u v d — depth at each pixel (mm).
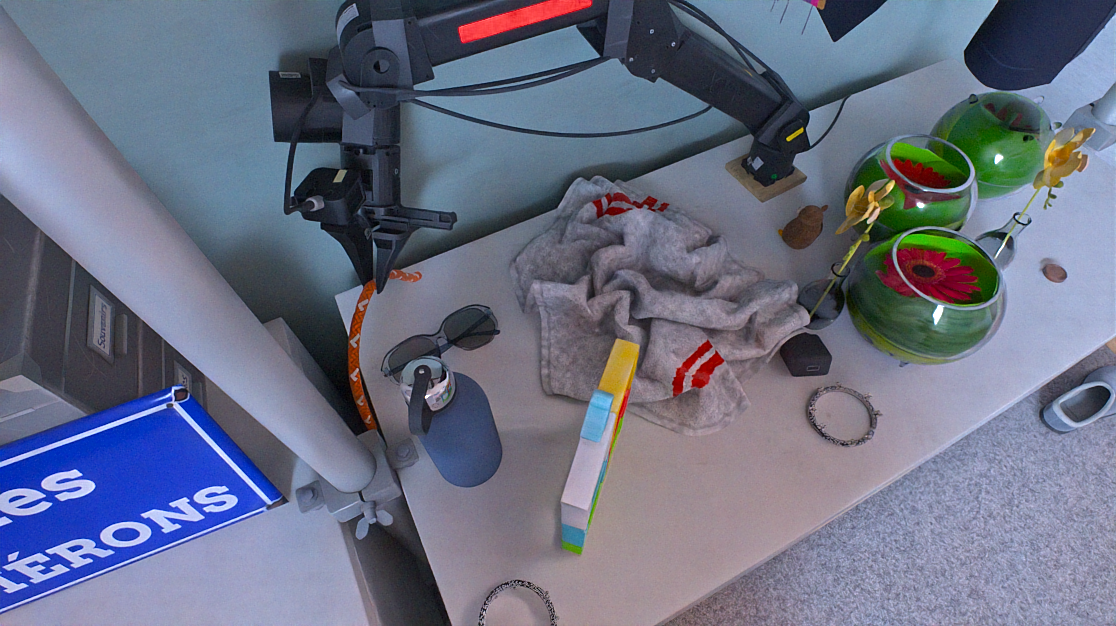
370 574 608
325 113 510
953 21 1010
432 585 1059
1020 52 290
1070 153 584
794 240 740
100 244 250
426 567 899
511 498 588
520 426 632
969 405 634
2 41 191
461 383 473
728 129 943
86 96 484
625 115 809
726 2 738
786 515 573
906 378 654
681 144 916
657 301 651
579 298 650
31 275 421
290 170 449
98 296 503
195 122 544
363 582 569
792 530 565
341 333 876
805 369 632
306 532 572
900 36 970
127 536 523
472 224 831
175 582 547
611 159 865
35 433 428
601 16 524
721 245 737
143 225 260
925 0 926
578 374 646
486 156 747
